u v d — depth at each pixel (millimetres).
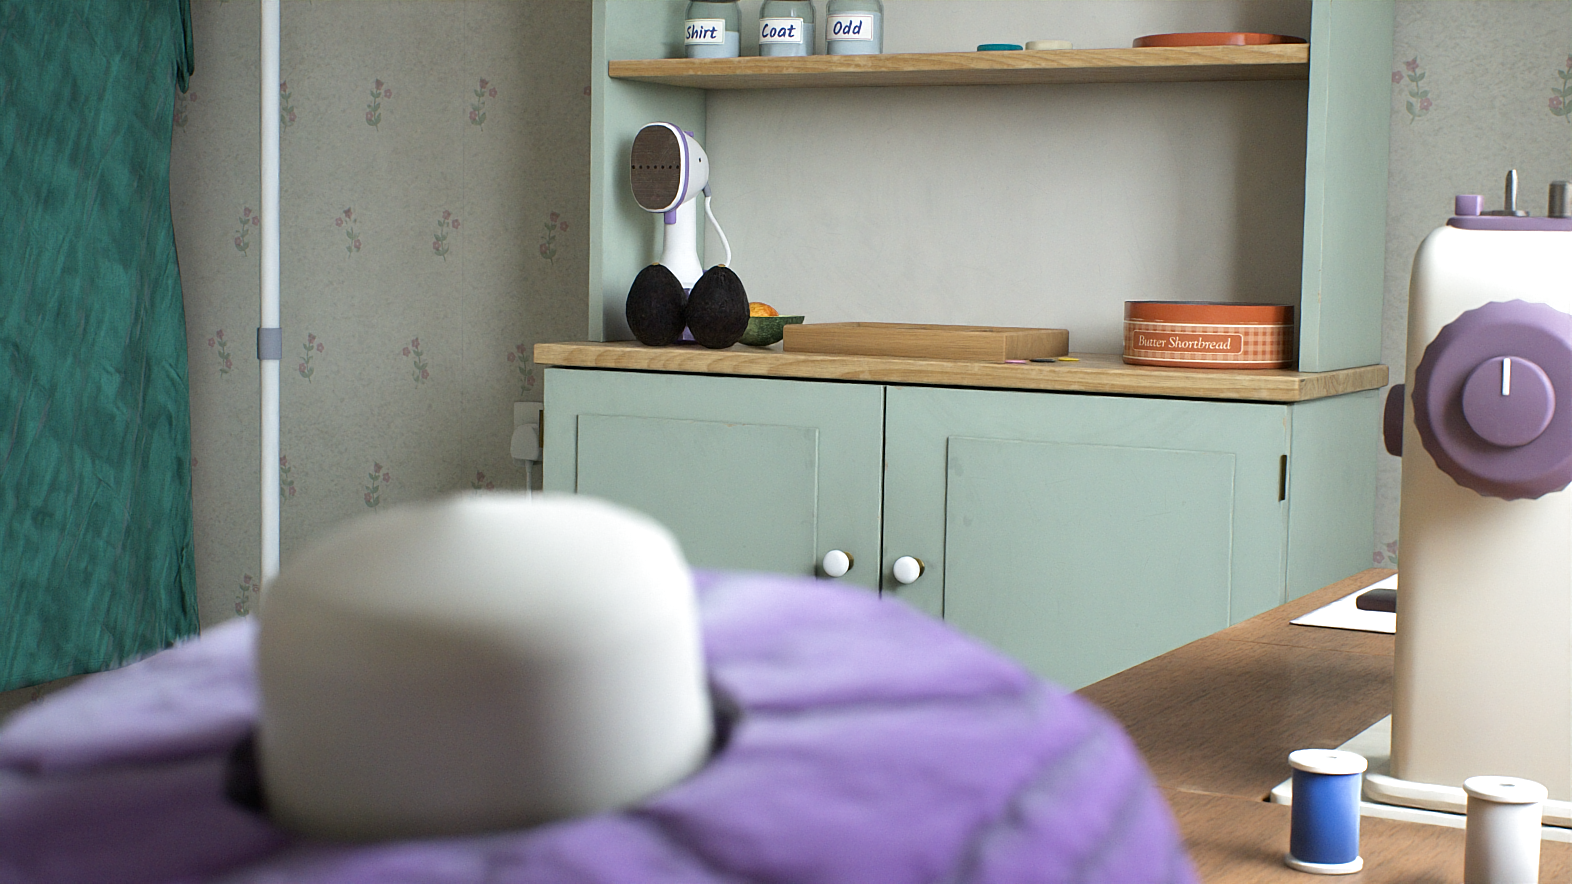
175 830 138
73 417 3210
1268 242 2638
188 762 149
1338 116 2400
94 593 3264
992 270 2800
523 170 3153
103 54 3223
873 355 2581
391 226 3264
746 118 2946
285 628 139
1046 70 2536
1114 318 2731
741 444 2598
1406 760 941
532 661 135
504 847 133
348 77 3284
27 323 3134
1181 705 1157
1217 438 2341
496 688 135
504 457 3198
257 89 3363
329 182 3311
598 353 2679
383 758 136
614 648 138
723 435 2608
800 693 153
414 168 3239
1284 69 2460
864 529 2536
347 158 3293
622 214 2819
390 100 3251
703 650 162
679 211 2772
